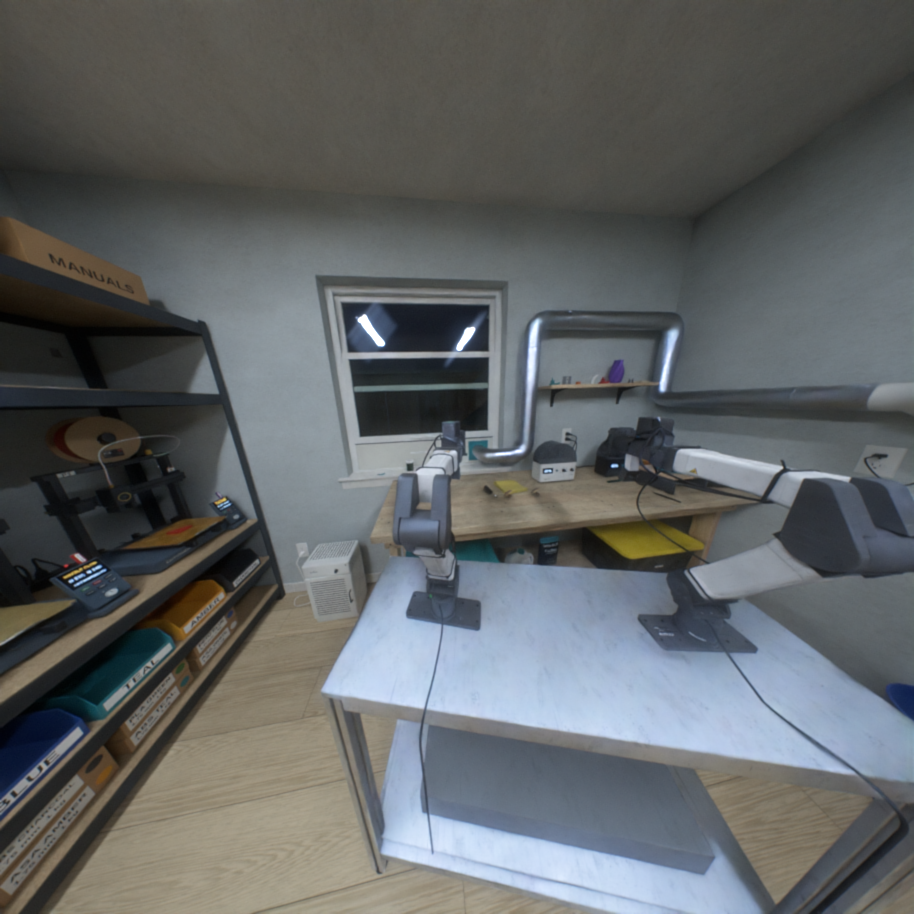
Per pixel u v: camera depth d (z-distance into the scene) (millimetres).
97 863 606
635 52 612
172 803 697
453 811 571
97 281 761
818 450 869
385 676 407
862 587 795
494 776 597
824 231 828
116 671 782
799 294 891
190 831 649
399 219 1042
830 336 829
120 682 750
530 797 563
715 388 1167
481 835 562
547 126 773
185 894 564
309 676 1017
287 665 1063
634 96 703
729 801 667
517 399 1344
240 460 1181
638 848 509
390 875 579
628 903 484
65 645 621
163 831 650
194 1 511
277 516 1340
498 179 954
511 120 753
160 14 526
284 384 1160
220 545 1057
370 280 1120
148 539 954
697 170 945
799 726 328
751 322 1026
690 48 608
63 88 639
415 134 783
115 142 773
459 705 365
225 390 1117
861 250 761
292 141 790
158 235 948
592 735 328
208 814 676
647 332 1340
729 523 1144
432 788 581
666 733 326
